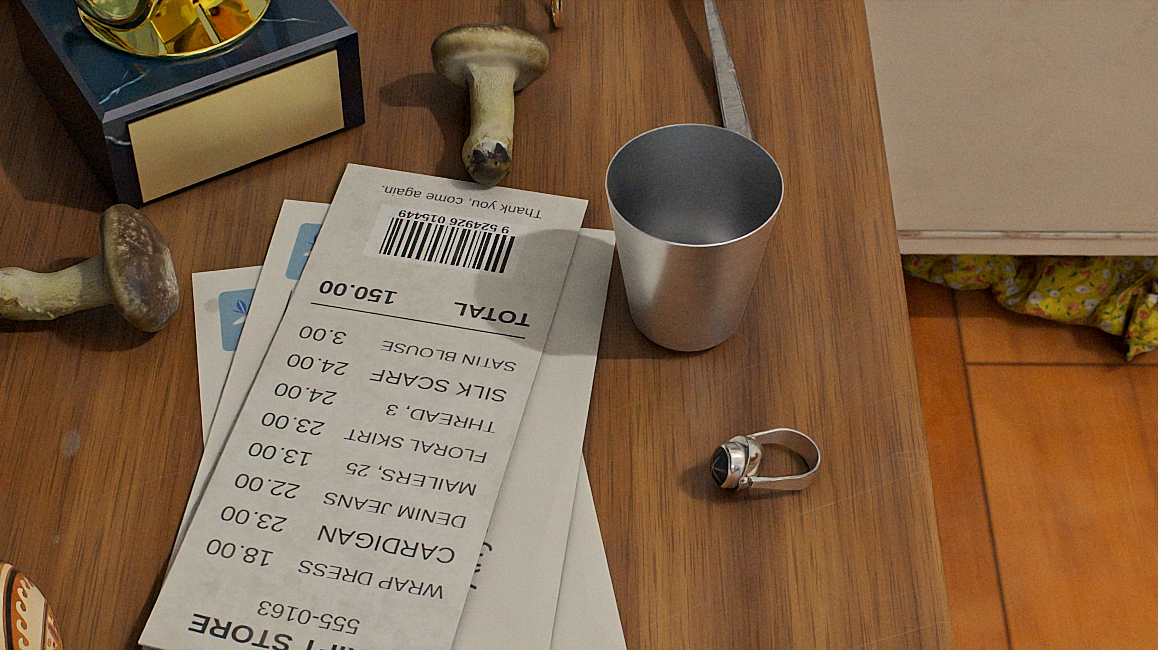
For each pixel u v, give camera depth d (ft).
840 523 1.916
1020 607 5.292
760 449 1.908
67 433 1.980
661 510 1.925
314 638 1.812
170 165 2.157
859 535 1.907
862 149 2.256
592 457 1.966
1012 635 5.234
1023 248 5.464
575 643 1.824
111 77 2.118
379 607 1.834
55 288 2.030
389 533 1.887
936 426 5.690
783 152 2.252
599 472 1.954
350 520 1.896
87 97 2.104
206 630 1.809
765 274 2.129
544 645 1.817
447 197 2.184
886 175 2.234
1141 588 5.334
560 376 2.026
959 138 5.186
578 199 2.183
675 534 1.906
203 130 2.150
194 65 2.131
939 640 1.831
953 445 5.645
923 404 5.742
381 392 2.002
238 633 1.810
